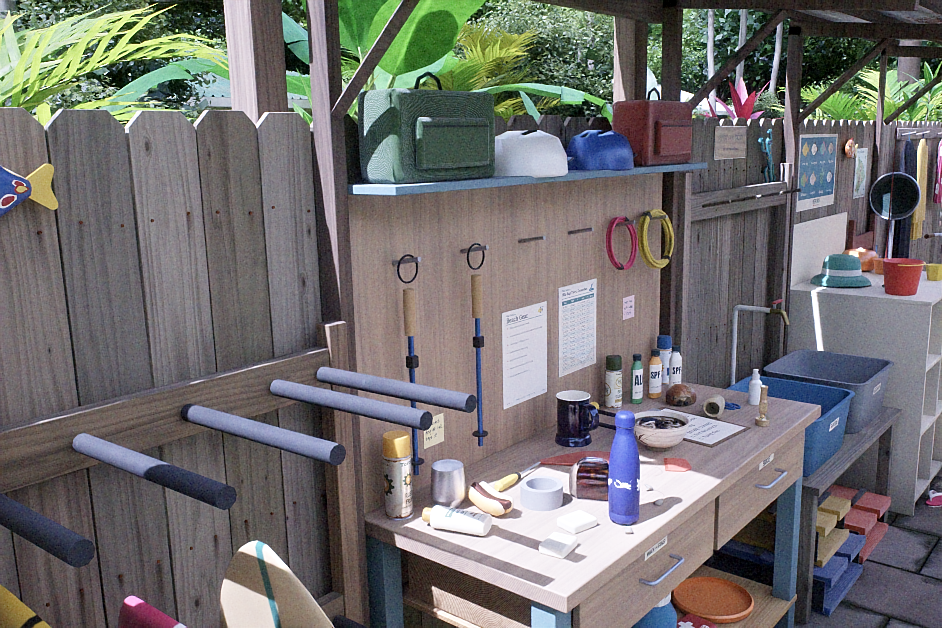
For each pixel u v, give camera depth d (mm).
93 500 1533
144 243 1555
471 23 29343
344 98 1747
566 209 2541
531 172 2104
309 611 1368
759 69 46811
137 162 1527
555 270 2532
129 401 1479
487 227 2261
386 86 5492
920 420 3791
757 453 2360
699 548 2173
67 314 1469
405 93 1781
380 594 2040
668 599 2402
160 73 4254
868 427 3512
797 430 2601
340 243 1835
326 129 1787
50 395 1454
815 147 4256
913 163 5441
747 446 2410
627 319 2904
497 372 2367
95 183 1471
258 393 1689
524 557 1798
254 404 1685
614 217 2761
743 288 3757
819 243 4385
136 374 1570
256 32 1751
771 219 3921
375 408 1506
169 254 1596
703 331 3481
